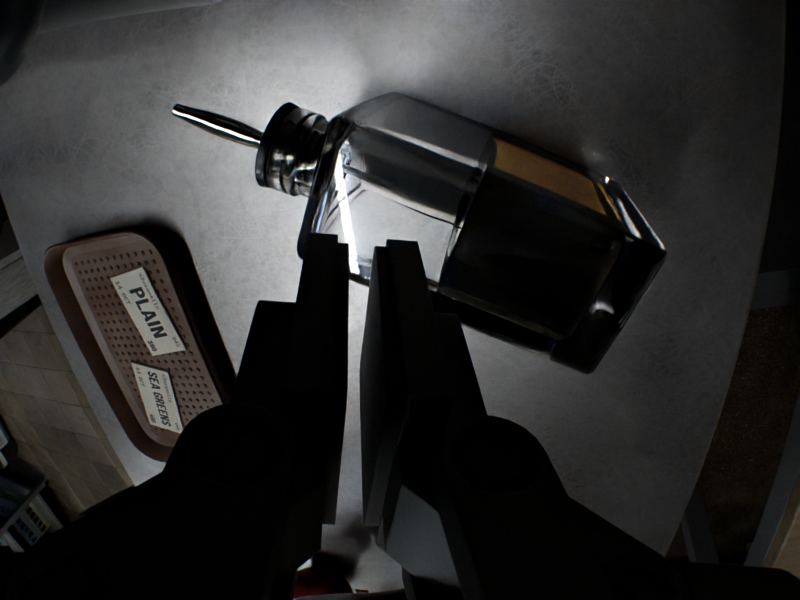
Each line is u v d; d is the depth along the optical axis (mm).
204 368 284
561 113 177
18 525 2382
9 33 75
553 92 174
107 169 235
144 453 326
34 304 1595
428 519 51
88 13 107
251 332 70
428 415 54
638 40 156
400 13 172
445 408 53
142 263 257
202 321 269
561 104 175
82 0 100
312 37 183
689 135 168
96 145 230
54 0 90
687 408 225
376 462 60
